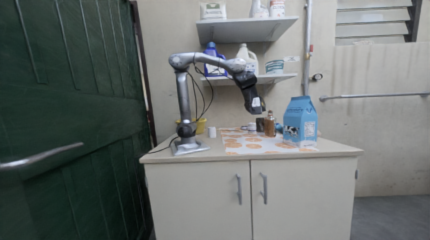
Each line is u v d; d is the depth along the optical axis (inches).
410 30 37.28
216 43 33.62
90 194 15.62
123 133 23.11
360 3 36.49
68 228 12.70
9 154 8.75
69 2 15.29
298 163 16.79
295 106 18.25
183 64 17.07
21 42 10.45
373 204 36.91
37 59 11.32
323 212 17.86
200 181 17.21
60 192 12.29
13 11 10.14
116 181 20.60
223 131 31.60
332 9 32.54
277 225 18.19
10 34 9.84
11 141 8.91
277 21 25.69
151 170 17.00
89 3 18.59
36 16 11.70
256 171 16.98
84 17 17.18
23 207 9.18
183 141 18.80
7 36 9.66
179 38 33.64
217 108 36.39
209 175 17.08
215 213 17.93
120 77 25.07
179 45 33.90
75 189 13.80
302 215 17.94
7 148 8.68
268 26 27.22
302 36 33.49
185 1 32.39
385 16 36.98
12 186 8.74
